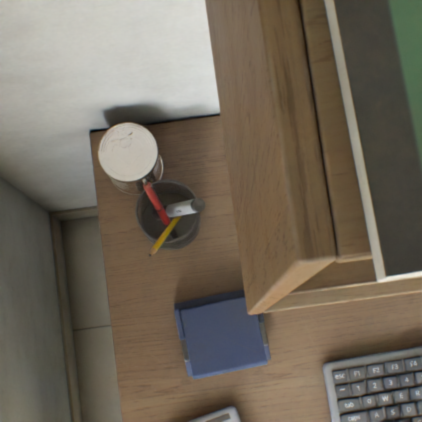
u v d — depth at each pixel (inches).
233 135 21.08
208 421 46.90
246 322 46.33
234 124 19.86
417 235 9.28
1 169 56.91
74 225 78.96
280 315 48.45
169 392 47.89
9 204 60.32
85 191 68.16
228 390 47.89
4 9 31.81
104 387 76.97
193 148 49.77
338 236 9.85
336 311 48.47
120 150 45.44
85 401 76.80
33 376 60.72
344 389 46.95
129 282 48.73
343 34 9.59
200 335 46.18
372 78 9.52
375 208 9.32
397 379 47.25
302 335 48.30
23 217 64.41
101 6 32.73
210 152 49.73
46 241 72.33
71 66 38.92
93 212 76.68
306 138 10.00
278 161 10.30
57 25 33.99
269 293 15.77
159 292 48.64
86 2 32.17
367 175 9.38
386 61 9.55
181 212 45.57
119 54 38.21
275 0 10.22
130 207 49.31
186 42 37.84
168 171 49.59
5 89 40.86
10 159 54.54
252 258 19.72
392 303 48.52
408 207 9.33
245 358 45.44
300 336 48.29
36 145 51.96
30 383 59.51
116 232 49.12
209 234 49.09
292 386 47.92
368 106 9.48
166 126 49.95
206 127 49.93
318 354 48.15
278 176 10.55
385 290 27.34
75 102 44.40
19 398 55.81
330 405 47.18
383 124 9.45
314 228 9.85
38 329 64.48
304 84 10.08
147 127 49.94
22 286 61.01
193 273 48.79
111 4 32.67
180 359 48.13
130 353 48.19
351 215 9.87
